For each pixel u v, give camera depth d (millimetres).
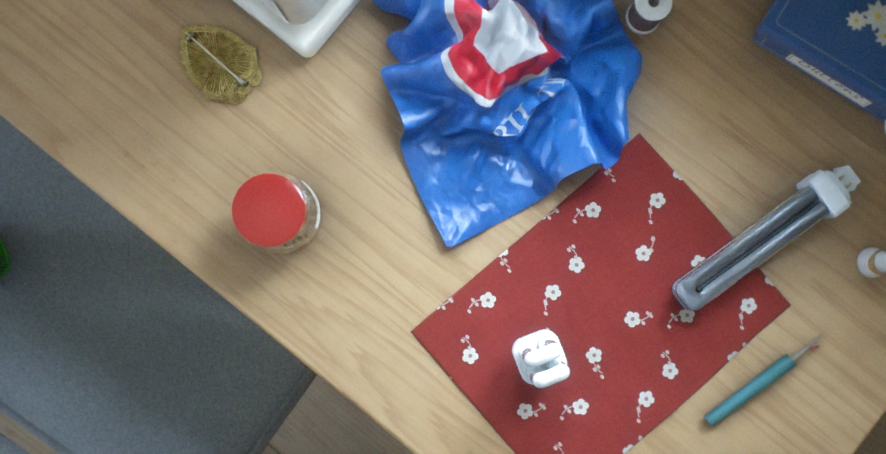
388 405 767
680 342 769
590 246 774
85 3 786
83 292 1041
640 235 775
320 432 1507
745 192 777
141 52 783
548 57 730
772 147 780
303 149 779
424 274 773
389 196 777
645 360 769
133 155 778
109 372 1027
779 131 780
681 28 785
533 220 776
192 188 777
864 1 733
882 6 733
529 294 772
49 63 783
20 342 1032
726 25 785
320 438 1507
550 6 752
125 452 1024
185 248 774
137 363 1030
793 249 775
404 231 775
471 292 771
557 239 774
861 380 769
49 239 1042
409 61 773
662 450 765
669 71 783
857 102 773
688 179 778
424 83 740
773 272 774
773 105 782
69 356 1029
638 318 771
